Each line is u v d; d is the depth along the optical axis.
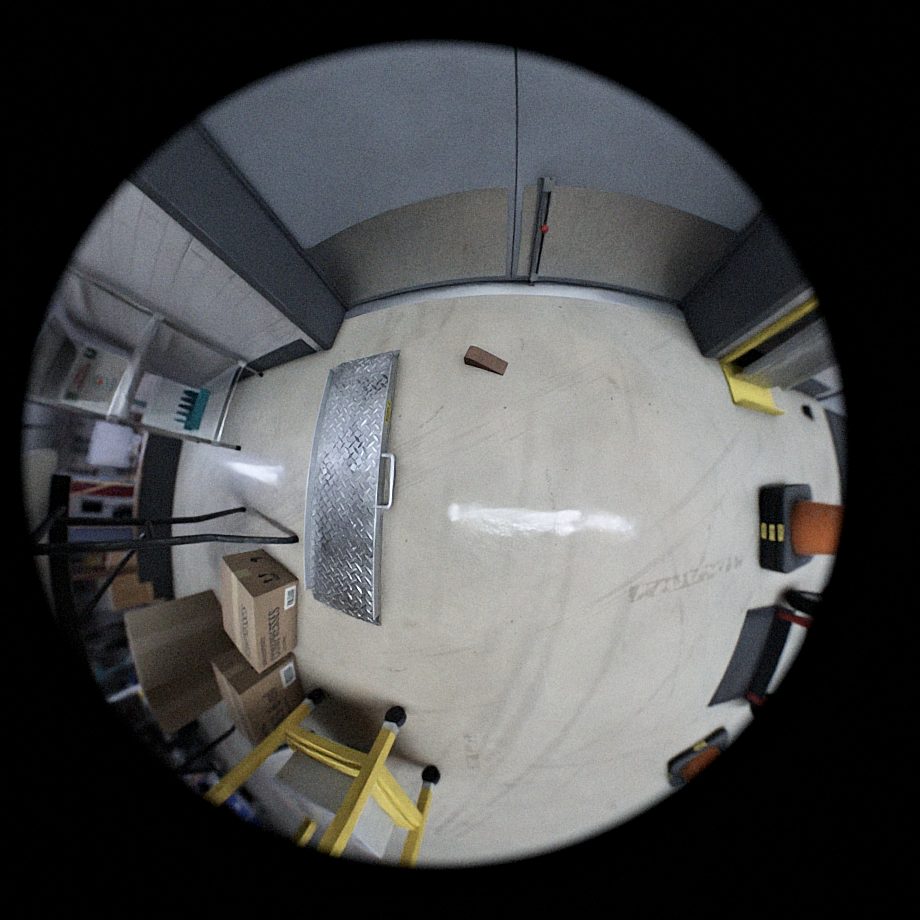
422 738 0.292
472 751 0.246
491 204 0.285
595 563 0.327
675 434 0.313
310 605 0.485
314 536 0.510
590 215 0.234
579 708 0.225
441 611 0.394
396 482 0.489
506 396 0.459
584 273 0.405
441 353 0.533
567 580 0.337
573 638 0.296
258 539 0.437
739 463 0.220
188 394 0.700
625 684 0.208
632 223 0.200
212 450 0.907
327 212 0.302
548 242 0.350
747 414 0.218
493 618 0.360
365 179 0.229
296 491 0.580
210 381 0.840
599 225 0.248
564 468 0.391
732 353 0.217
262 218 0.244
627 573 0.296
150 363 0.518
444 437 0.479
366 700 0.367
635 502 0.325
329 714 0.373
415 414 0.513
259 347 0.640
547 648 0.307
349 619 0.444
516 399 0.451
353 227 0.361
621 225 0.220
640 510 0.317
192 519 0.373
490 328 0.510
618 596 0.290
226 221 0.172
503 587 0.373
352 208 0.303
